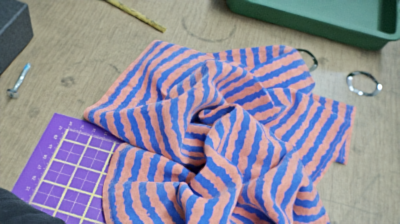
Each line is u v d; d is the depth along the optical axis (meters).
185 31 0.571
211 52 0.554
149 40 0.556
